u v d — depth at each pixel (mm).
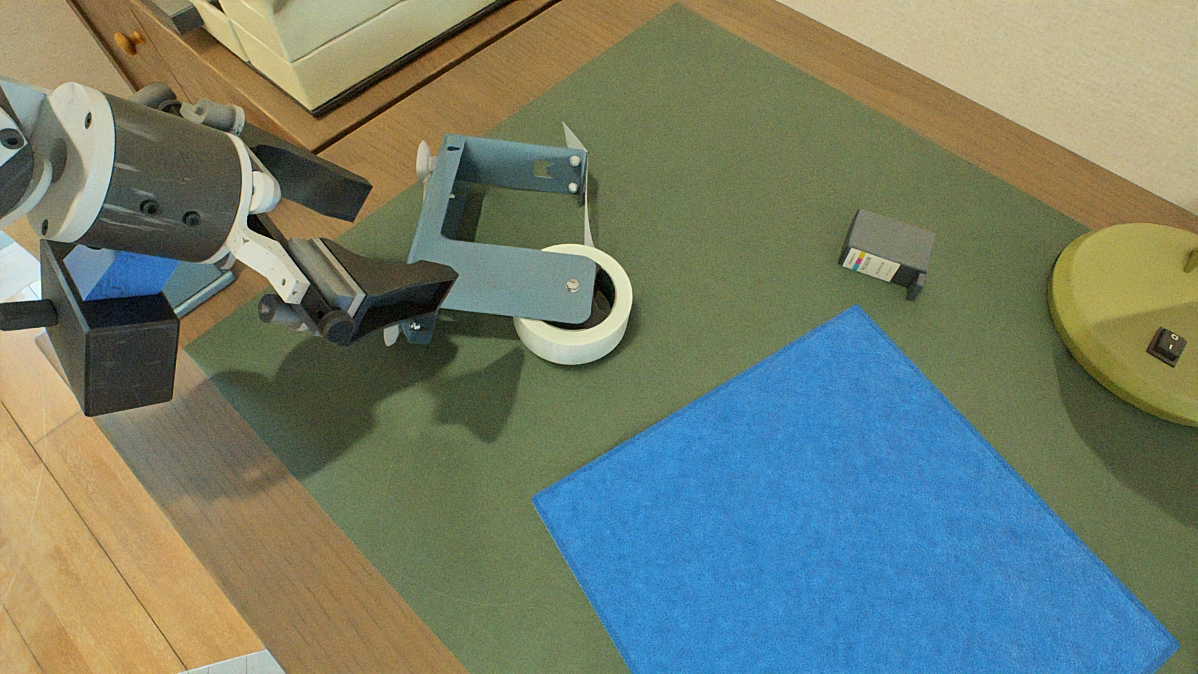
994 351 470
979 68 608
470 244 445
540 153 502
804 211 534
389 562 391
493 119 584
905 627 374
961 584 386
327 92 610
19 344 1311
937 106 602
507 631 373
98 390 260
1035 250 518
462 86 606
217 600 1074
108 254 255
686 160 561
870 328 476
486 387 450
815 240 519
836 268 506
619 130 578
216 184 251
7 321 256
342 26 581
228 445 427
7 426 1222
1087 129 578
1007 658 366
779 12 670
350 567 389
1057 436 438
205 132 256
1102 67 539
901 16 627
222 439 429
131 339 256
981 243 521
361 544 396
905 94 610
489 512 407
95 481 1171
